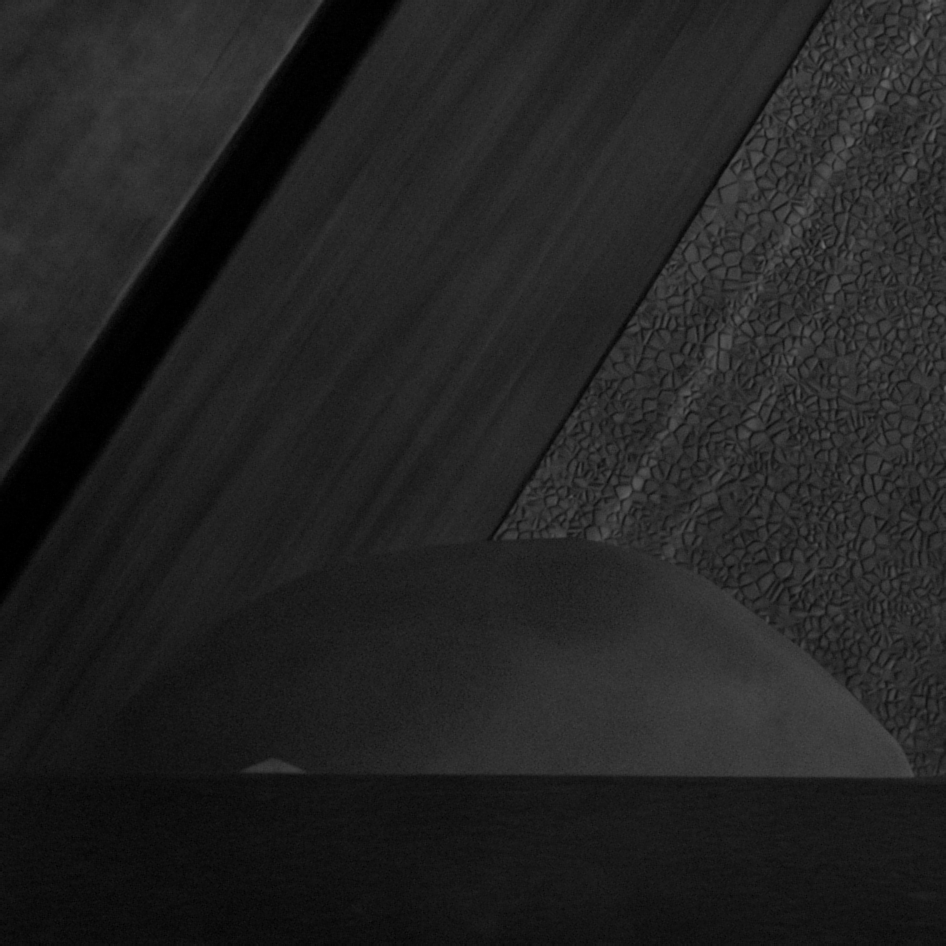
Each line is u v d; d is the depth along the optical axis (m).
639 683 0.135
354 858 0.055
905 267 0.252
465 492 0.245
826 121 0.253
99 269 0.243
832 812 0.060
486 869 0.055
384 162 0.247
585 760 0.130
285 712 0.133
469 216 0.248
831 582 0.248
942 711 0.249
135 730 0.138
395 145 0.247
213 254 0.267
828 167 0.252
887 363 0.251
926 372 0.252
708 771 0.132
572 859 0.056
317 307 0.245
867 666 0.248
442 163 0.248
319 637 0.137
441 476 0.245
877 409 0.251
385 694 0.132
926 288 0.253
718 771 0.133
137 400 0.242
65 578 0.239
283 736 0.132
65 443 0.258
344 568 0.147
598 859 0.056
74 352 0.241
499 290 0.247
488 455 0.246
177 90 0.245
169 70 0.245
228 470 0.242
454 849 0.056
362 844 0.056
